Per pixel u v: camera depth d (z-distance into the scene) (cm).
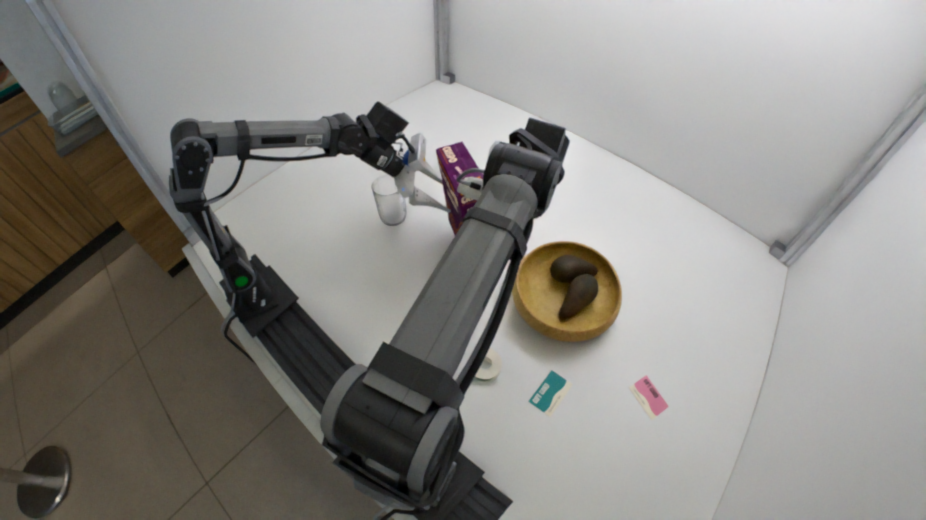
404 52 125.8
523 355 76.5
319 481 116.7
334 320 80.2
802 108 69.1
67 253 159.0
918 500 21.7
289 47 90.8
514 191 34.2
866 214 59.4
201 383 135.0
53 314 147.5
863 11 48.0
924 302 33.9
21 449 103.4
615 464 62.5
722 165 94.6
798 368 59.4
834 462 35.9
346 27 101.2
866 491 28.2
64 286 159.3
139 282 164.2
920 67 45.6
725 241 97.4
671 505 56.9
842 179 70.4
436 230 96.5
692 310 83.2
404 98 137.7
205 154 45.9
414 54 130.2
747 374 72.5
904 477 24.6
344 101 118.6
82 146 98.9
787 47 63.5
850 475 31.9
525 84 125.5
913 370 30.9
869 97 56.2
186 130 44.6
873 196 59.1
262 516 106.4
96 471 105.2
